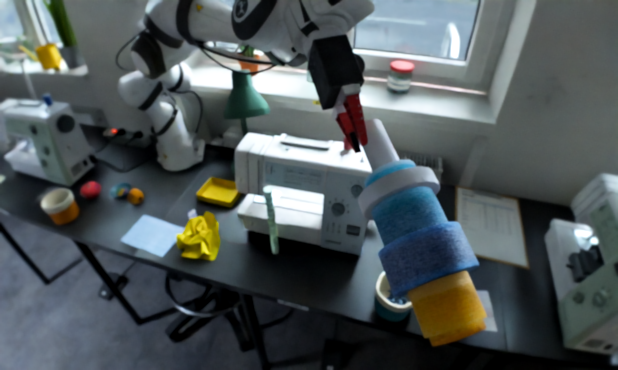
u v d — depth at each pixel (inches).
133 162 50.69
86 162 47.71
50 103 42.60
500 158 43.01
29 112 41.68
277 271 35.23
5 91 73.48
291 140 34.23
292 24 17.98
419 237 12.66
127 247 37.62
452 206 42.78
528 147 40.79
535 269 34.76
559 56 32.96
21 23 59.61
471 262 12.31
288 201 38.79
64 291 63.88
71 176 45.65
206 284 61.11
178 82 41.59
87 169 48.34
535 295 32.24
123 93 39.33
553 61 33.50
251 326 41.87
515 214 41.21
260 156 33.06
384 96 44.57
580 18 29.86
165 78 38.81
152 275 67.84
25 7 57.78
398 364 53.96
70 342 55.50
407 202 13.77
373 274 34.87
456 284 12.24
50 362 52.10
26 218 41.00
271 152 33.29
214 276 34.73
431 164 49.46
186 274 35.38
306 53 18.30
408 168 14.09
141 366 53.15
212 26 25.42
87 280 66.28
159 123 44.09
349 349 56.21
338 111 18.23
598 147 37.65
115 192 44.78
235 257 36.67
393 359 54.66
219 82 48.56
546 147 39.99
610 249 25.72
